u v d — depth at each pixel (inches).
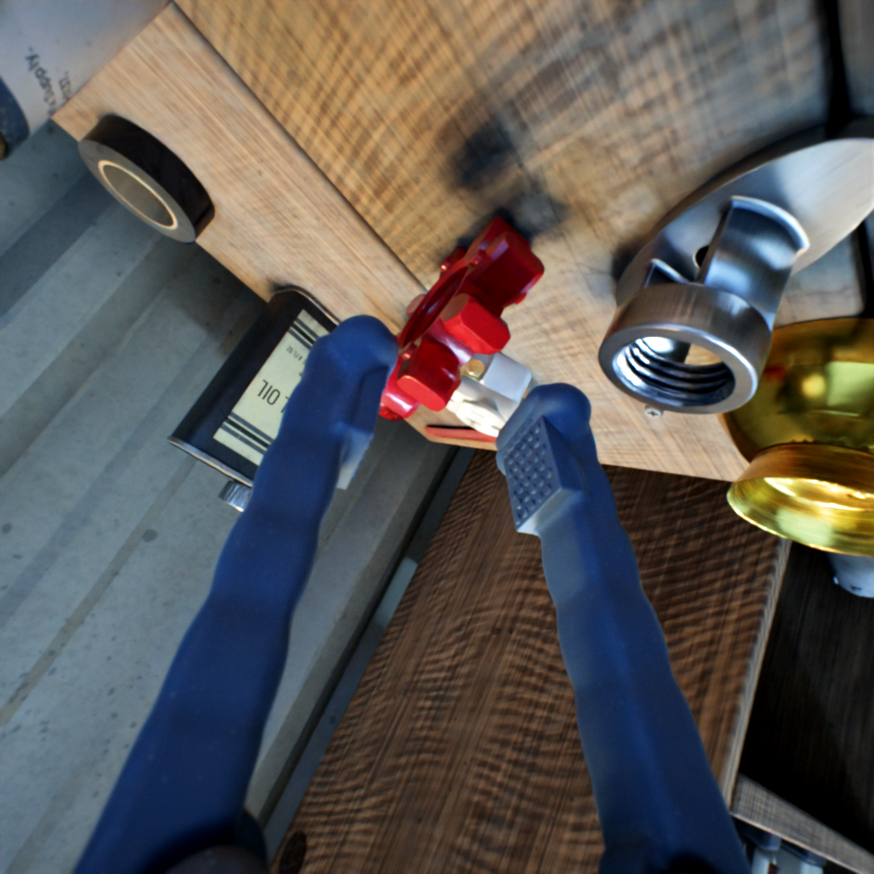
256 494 3.96
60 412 12.75
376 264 9.90
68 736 13.47
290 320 12.18
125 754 14.19
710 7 4.22
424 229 8.28
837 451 6.06
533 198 6.68
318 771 16.59
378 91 6.39
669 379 5.93
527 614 14.93
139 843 2.50
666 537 13.61
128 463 13.69
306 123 7.47
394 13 5.46
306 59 6.50
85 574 13.23
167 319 14.21
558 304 8.33
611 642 4.40
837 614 28.39
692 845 3.52
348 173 7.98
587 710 4.48
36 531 12.67
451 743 14.21
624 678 4.23
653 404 5.95
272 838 17.51
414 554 20.76
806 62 4.27
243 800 2.79
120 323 13.14
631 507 14.74
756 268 4.87
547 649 13.95
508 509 17.67
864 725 25.56
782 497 7.47
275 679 3.18
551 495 5.38
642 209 6.07
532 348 9.87
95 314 12.18
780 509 7.45
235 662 3.11
